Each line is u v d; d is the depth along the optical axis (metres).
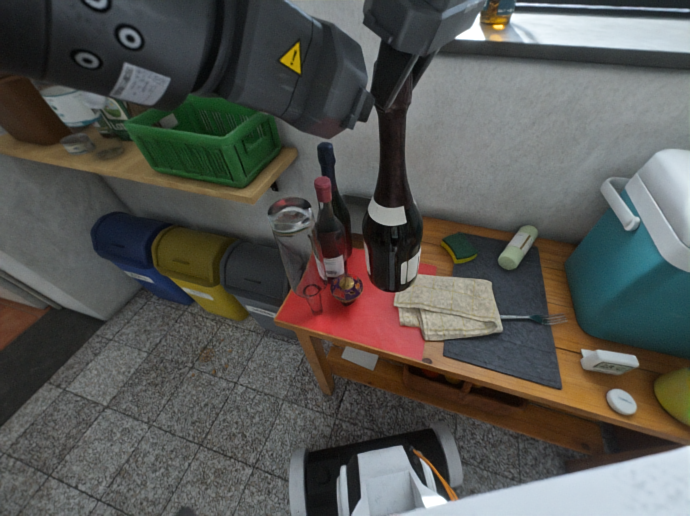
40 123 0.844
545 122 0.630
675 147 0.595
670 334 0.552
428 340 0.627
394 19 0.168
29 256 1.129
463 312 0.640
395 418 1.179
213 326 1.464
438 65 0.607
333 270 0.677
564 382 0.567
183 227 1.287
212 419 1.179
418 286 0.686
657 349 0.597
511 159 0.712
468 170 0.766
